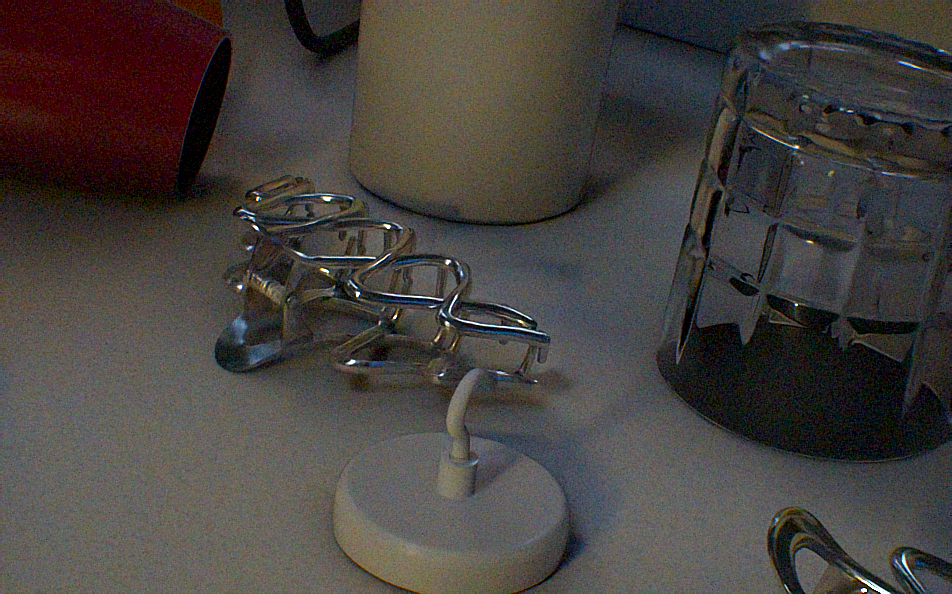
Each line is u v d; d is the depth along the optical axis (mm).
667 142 580
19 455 348
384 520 327
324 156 526
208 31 460
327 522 342
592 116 497
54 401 370
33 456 349
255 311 407
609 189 532
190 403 378
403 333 423
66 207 466
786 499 374
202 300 425
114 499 339
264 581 321
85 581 312
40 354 389
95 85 442
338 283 440
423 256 404
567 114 484
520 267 469
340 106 570
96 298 419
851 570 297
